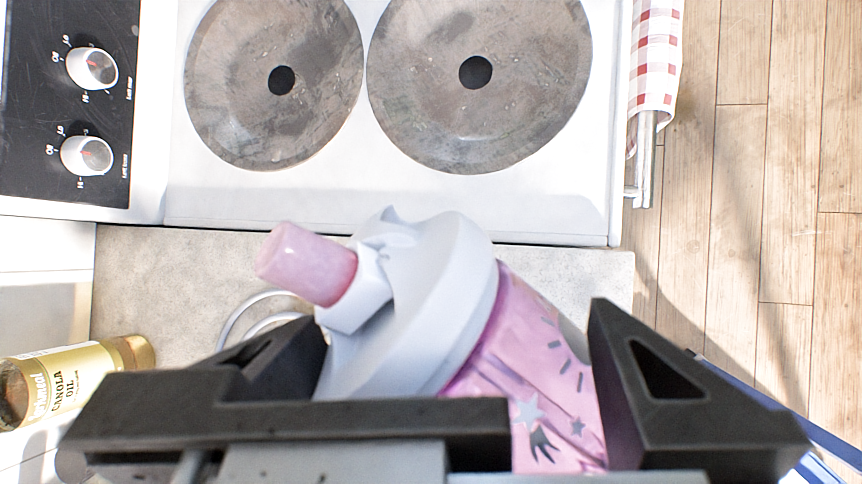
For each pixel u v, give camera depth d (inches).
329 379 5.01
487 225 18.51
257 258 5.01
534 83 19.12
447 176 18.96
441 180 19.02
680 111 48.76
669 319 48.55
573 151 17.77
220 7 21.83
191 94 22.12
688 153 48.48
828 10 45.74
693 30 48.64
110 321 21.93
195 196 21.91
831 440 25.57
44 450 20.34
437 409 3.07
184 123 22.16
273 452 3.10
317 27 21.48
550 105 18.43
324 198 20.28
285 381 4.47
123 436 3.26
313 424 3.12
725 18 47.93
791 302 45.92
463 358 4.54
